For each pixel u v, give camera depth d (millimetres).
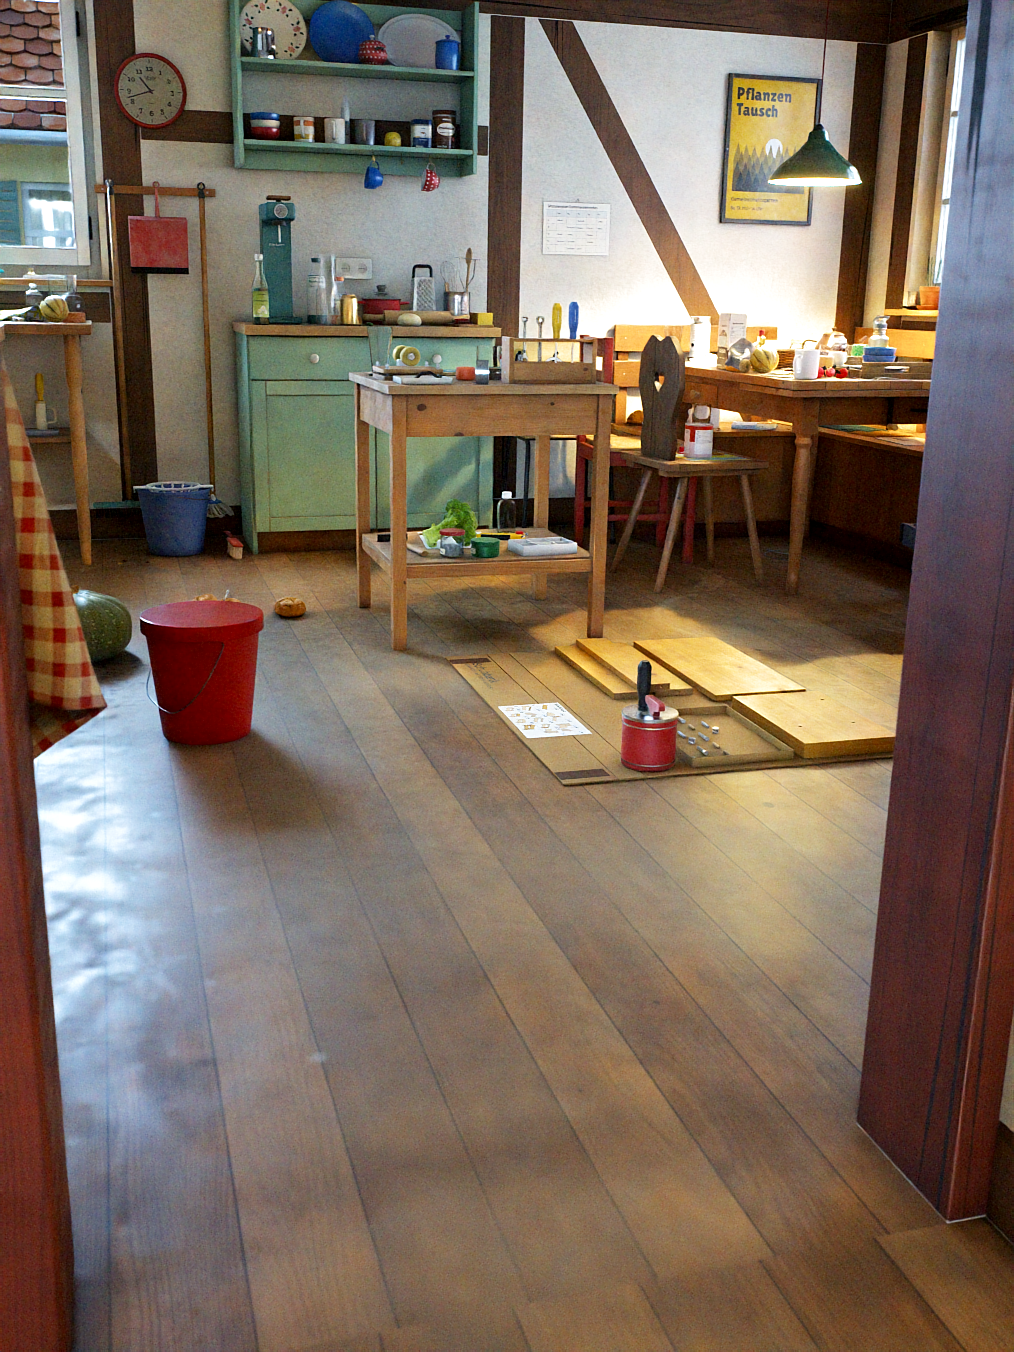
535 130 5680
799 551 4772
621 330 5965
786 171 5008
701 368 5172
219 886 2380
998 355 1360
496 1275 1448
